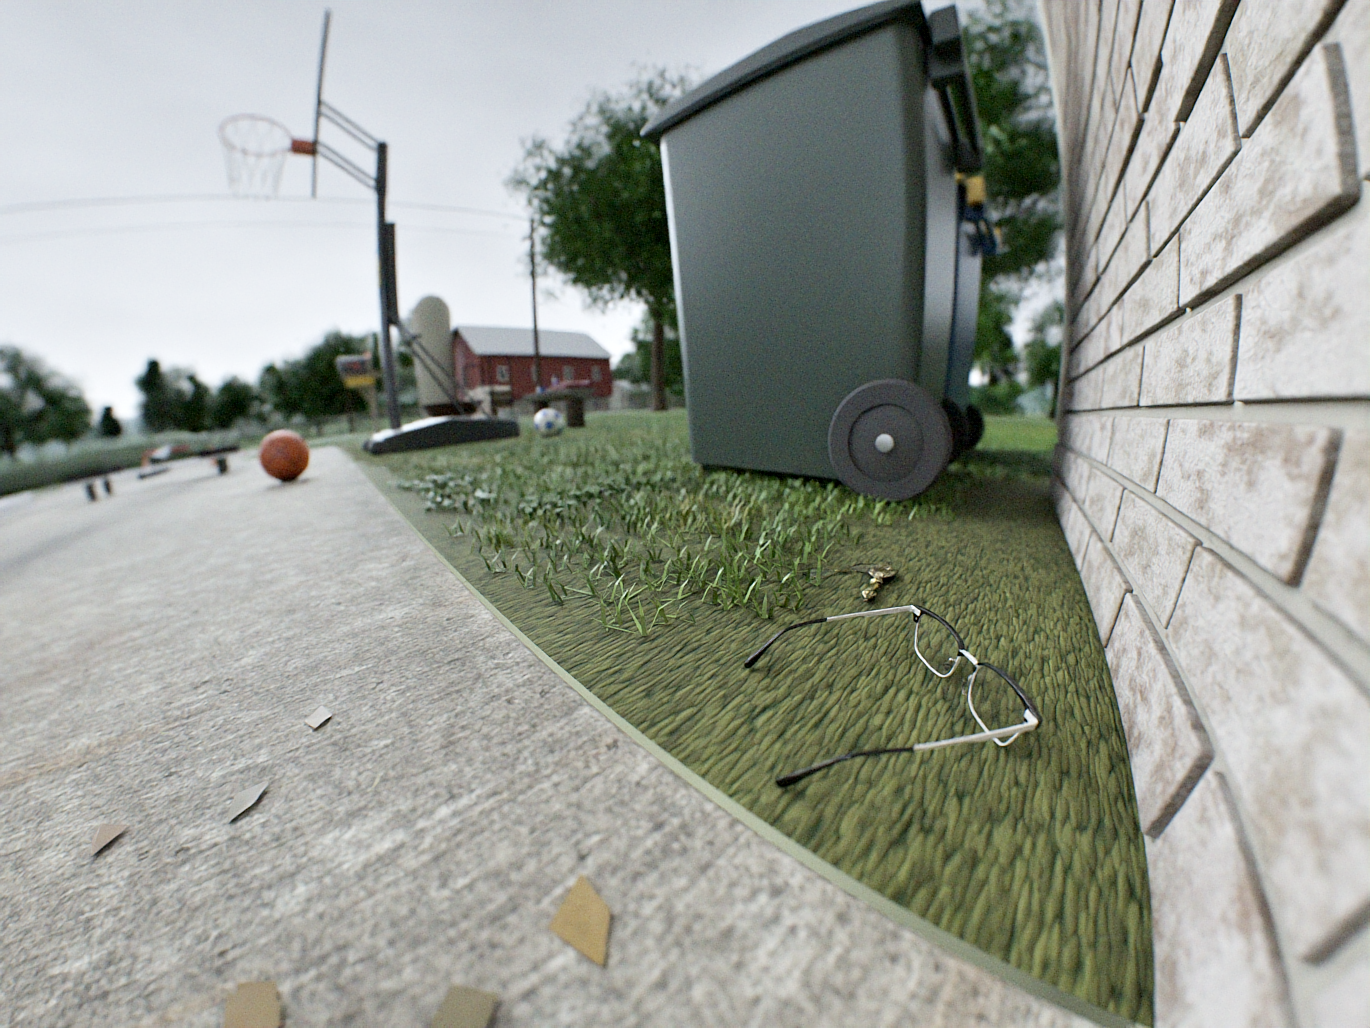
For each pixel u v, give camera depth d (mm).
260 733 201
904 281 648
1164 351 197
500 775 199
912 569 455
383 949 104
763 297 853
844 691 262
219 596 394
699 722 243
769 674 287
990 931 104
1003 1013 76
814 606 384
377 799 173
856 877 139
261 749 189
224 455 2384
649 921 128
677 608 392
